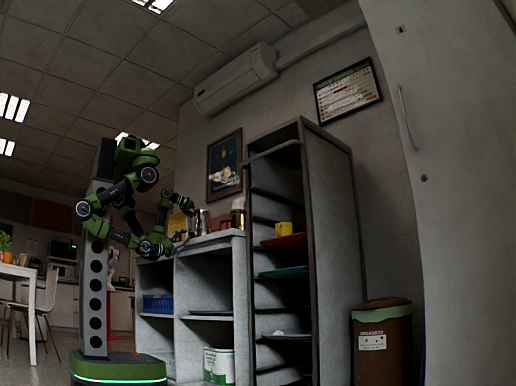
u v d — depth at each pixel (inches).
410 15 42.74
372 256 65.33
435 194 36.73
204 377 69.94
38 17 78.44
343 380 50.74
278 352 59.36
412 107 40.96
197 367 69.54
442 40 38.44
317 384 44.72
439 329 32.36
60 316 181.75
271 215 67.58
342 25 80.33
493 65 32.45
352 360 54.02
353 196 67.69
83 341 54.27
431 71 39.40
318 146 62.07
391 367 44.35
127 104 131.68
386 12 46.11
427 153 38.43
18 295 164.67
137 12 85.77
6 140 147.70
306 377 63.12
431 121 38.62
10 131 139.47
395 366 44.33
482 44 33.71
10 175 191.33
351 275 59.75
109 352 64.66
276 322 61.05
